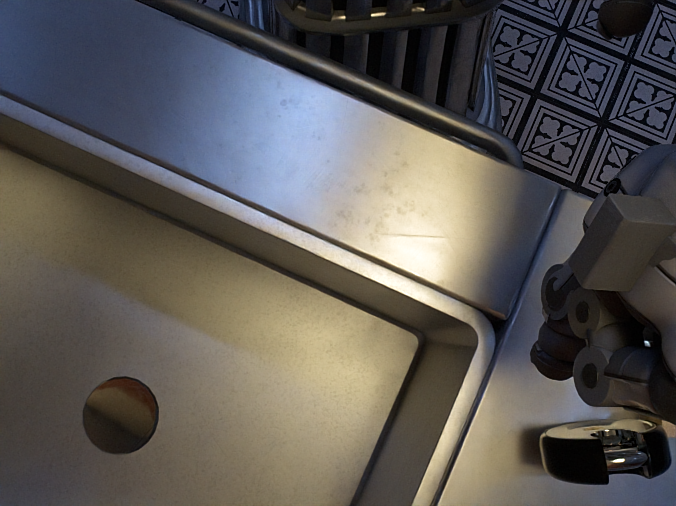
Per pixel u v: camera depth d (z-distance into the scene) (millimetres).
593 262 212
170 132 433
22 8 446
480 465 402
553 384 409
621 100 1333
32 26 444
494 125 1137
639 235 203
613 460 337
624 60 1345
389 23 765
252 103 436
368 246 422
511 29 1355
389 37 806
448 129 532
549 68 1343
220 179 429
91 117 435
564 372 303
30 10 446
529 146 1319
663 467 340
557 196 427
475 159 430
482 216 425
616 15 303
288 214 425
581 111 1330
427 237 423
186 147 432
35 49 442
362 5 737
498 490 400
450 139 433
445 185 428
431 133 433
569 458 348
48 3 447
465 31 820
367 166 430
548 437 366
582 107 1331
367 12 751
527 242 422
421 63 874
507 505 399
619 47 1349
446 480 402
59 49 442
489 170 429
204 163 430
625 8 300
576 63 1344
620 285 218
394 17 766
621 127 1324
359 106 435
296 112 435
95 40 443
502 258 421
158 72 439
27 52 442
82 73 439
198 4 545
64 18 445
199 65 440
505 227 423
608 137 1322
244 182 428
